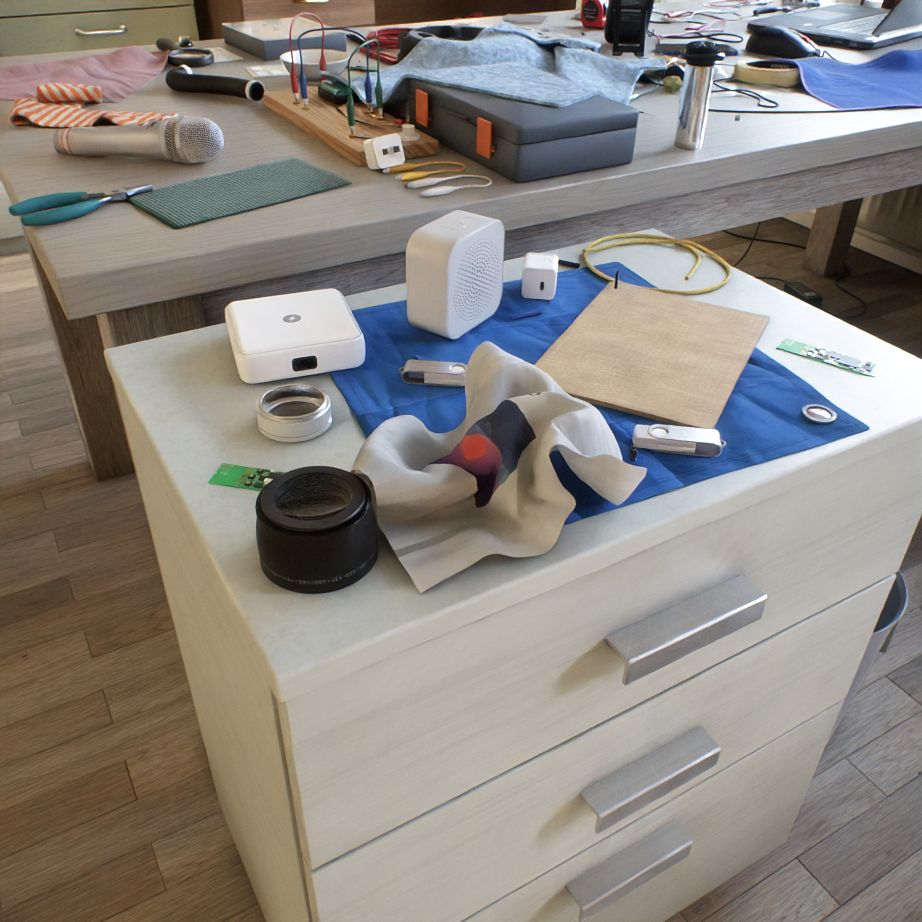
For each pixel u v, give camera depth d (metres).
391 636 0.468
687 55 0.971
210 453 0.599
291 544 0.472
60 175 0.918
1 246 2.617
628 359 0.701
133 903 1.048
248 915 1.038
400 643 0.475
